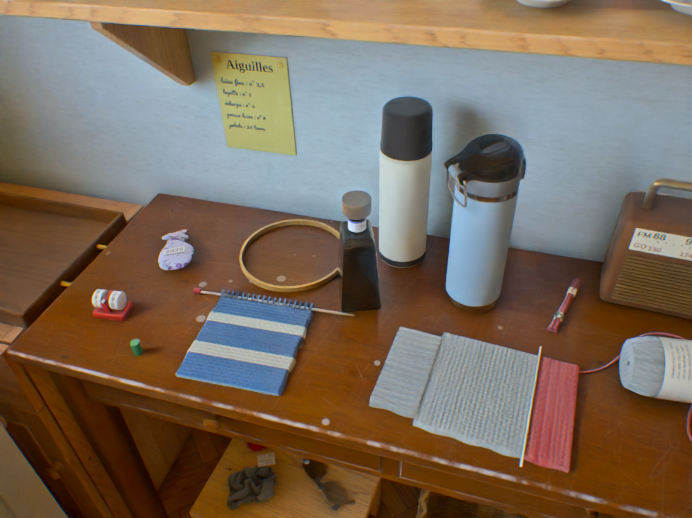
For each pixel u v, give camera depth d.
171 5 0.665
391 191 0.847
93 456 1.149
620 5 0.607
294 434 0.794
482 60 0.802
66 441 1.066
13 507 0.911
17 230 1.114
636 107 0.780
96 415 0.940
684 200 0.787
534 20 0.582
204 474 1.453
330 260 0.957
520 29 0.564
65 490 1.210
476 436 0.689
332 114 0.926
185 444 1.520
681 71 0.736
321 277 0.926
